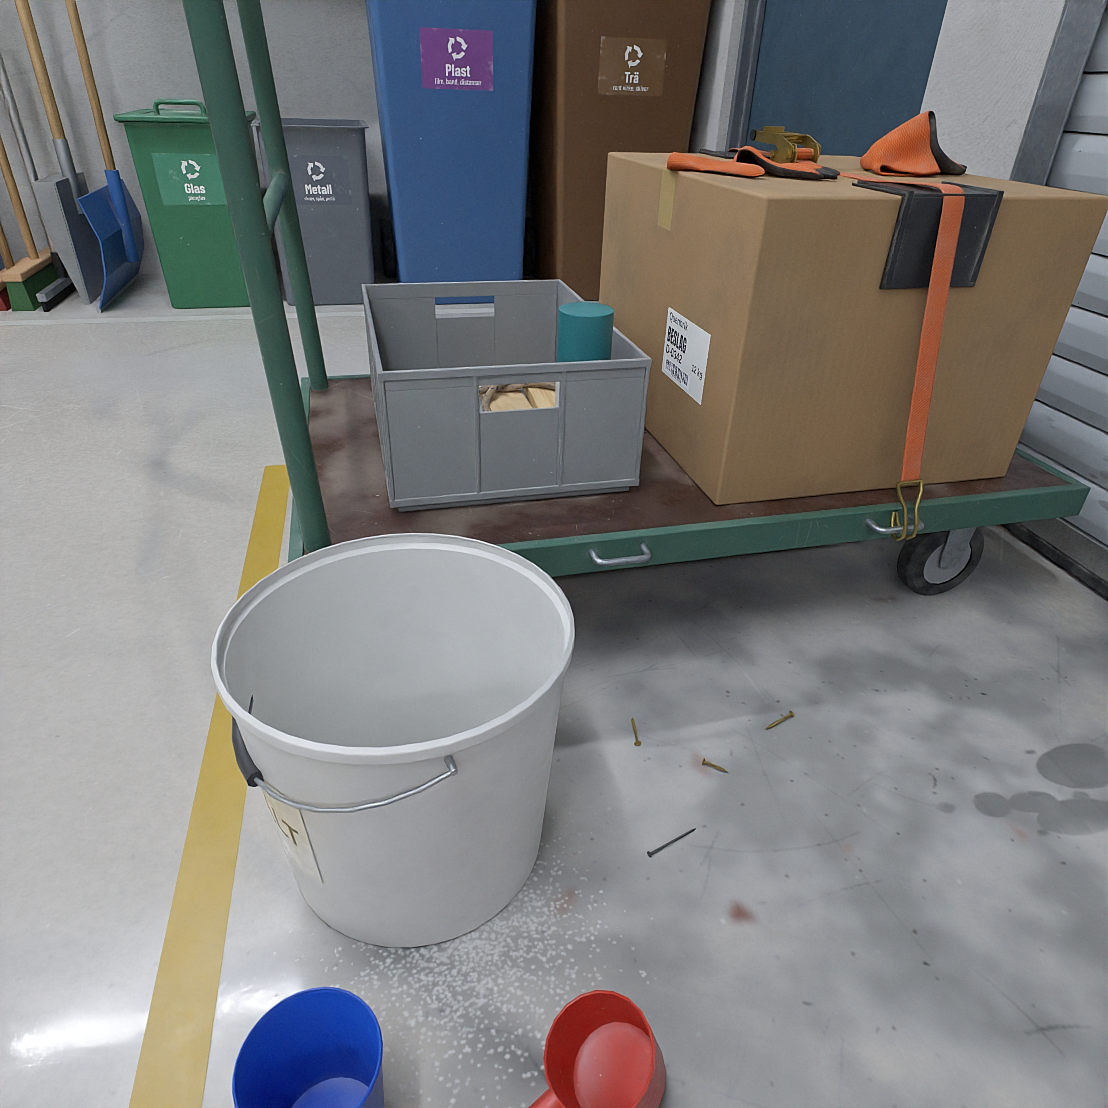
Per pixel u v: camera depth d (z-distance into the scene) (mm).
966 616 1077
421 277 2399
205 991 606
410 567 729
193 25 548
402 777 507
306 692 720
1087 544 1135
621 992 616
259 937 646
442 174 2249
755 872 714
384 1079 557
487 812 568
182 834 730
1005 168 1290
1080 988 631
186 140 2091
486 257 2409
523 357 1212
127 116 2018
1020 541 1265
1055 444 1175
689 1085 560
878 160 960
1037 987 630
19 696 882
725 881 705
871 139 1738
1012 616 1081
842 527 910
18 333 2060
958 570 1100
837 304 808
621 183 1093
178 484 1343
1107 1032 602
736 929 665
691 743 852
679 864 719
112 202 2313
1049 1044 593
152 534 1197
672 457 1021
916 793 801
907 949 655
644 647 995
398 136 2169
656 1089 516
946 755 849
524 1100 549
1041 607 1102
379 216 2770
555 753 833
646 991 617
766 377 833
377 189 2722
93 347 1979
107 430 1532
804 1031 595
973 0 1323
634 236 1066
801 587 1127
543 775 626
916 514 888
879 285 808
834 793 798
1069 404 1146
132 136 2057
